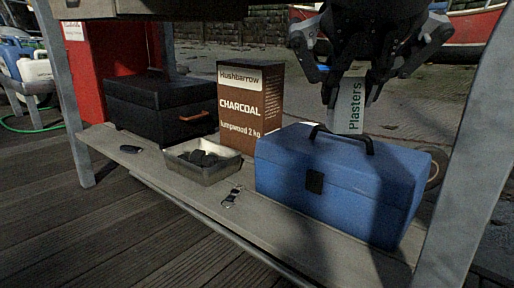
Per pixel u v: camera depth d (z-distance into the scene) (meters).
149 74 1.127
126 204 1.158
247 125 0.927
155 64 1.525
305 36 0.240
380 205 0.533
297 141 0.685
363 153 0.621
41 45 2.400
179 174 0.844
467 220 0.313
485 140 0.282
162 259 0.886
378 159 0.594
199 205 0.704
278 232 0.608
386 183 0.516
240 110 0.928
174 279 0.815
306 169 0.620
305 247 0.568
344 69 0.254
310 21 0.233
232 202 0.710
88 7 0.749
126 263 0.869
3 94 2.977
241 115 0.931
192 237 0.978
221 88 0.955
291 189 0.666
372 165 0.568
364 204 0.554
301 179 0.637
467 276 0.826
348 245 0.574
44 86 1.907
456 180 0.309
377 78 0.270
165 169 0.873
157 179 0.816
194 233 0.997
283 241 0.583
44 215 1.081
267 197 0.733
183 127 1.015
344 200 0.581
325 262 0.533
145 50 1.520
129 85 0.995
